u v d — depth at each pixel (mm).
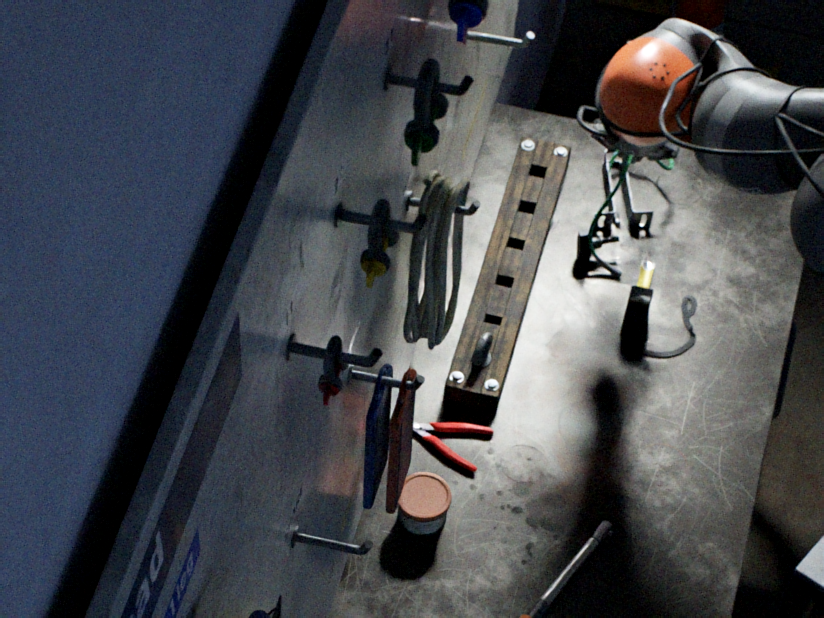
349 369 2074
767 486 3692
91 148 1131
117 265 1248
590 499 2677
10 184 1010
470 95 2543
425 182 2169
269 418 1676
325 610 2389
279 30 1540
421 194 2304
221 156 1453
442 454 2705
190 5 1265
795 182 2248
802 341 3862
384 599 2596
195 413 1379
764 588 3580
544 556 2631
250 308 1478
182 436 1356
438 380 2775
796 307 3904
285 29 1560
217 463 1502
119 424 1353
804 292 3924
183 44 1272
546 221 2865
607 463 2707
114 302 1262
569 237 2907
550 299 2849
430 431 2731
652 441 2726
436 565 2623
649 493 2683
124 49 1147
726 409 2754
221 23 1355
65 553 1297
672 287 2862
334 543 1971
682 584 2611
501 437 2727
